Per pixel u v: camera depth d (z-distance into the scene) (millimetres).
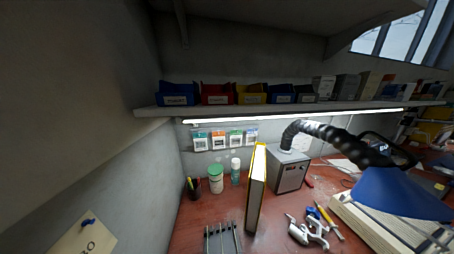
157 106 276
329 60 552
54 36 113
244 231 378
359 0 291
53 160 107
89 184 139
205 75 445
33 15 97
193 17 370
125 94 217
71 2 130
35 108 98
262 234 369
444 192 465
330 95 468
